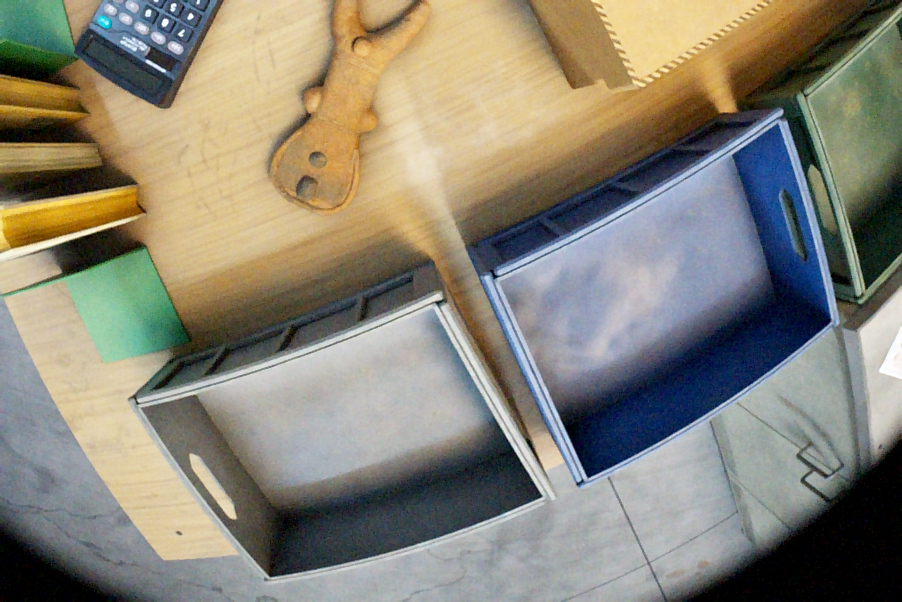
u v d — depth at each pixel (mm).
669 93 561
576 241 419
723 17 400
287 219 538
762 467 827
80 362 497
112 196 485
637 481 1165
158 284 518
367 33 556
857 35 495
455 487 437
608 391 484
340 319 470
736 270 508
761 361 409
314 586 1083
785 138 432
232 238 533
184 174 546
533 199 541
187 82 565
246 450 470
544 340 499
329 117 531
